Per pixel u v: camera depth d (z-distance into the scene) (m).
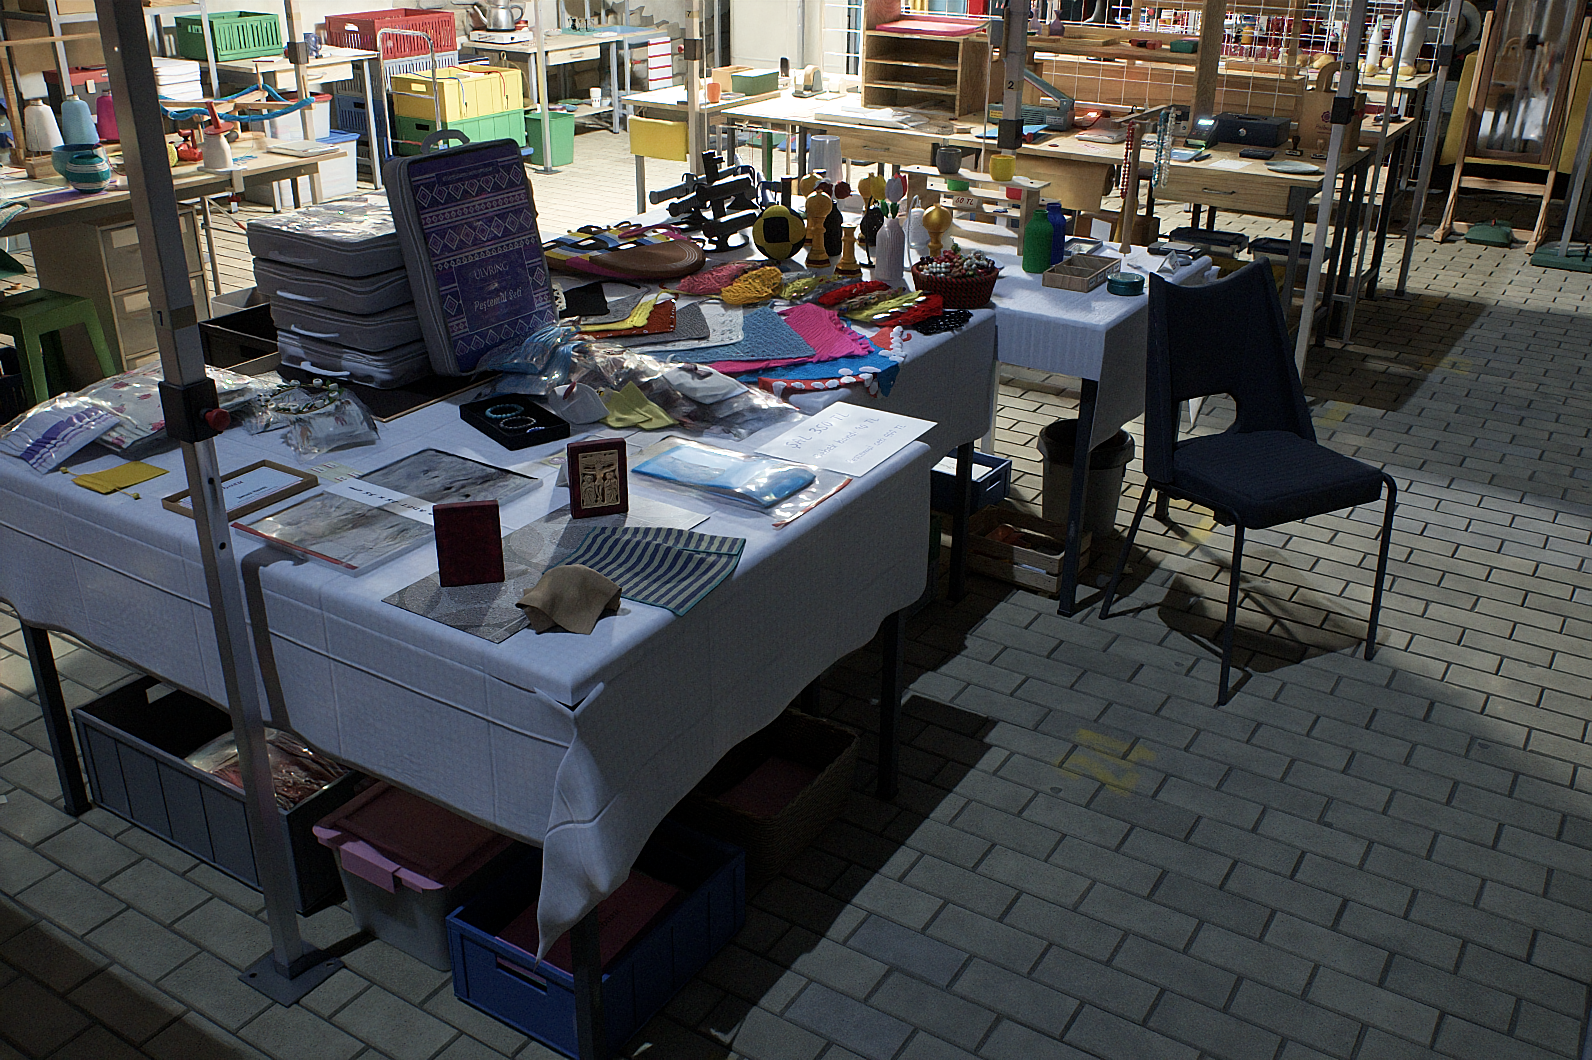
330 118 8.275
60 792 2.827
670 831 2.492
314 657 2.084
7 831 2.717
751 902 2.558
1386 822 2.791
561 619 1.899
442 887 2.262
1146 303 3.390
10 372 4.825
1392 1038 2.277
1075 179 5.147
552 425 2.574
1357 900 2.583
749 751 2.876
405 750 2.044
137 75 1.756
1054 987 2.376
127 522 2.230
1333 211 7.679
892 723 2.757
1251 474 3.135
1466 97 7.844
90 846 2.675
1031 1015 2.314
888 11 5.918
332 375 2.742
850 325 3.159
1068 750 3.003
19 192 4.265
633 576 2.048
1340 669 3.318
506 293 2.842
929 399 3.111
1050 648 3.390
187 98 6.989
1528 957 2.458
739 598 2.103
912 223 3.541
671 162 8.681
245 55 7.245
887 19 5.927
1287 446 3.292
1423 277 6.476
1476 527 4.038
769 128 6.353
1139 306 3.356
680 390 2.657
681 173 8.385
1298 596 3.646
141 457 2.434
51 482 2.334
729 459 2.438
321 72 7.364
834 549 2.324
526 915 2.334
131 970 2.389
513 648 1.865
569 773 1.835
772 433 2.569
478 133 7.943
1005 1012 2.320
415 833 2.382
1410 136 7.268
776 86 6.302
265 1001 2.322
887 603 2.563
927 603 3.556
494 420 2.594
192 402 1.925
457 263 2.734
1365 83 6.889
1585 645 3.434
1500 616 3.561
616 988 2.177
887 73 6.032
